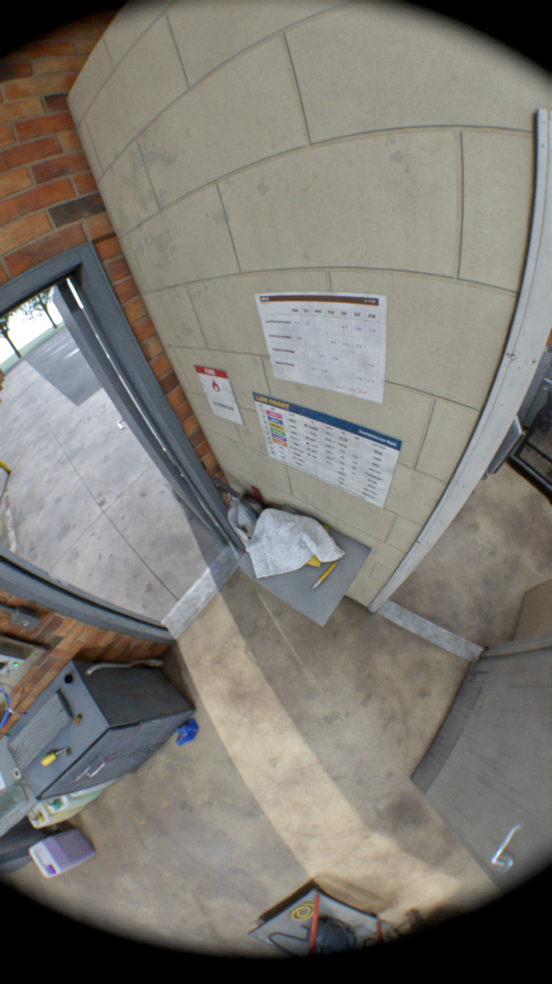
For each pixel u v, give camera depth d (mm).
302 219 308
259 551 1010
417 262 265
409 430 488
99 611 1100
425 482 550
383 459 592
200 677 1449
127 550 2250
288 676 1377
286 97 147
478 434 371
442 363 350
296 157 226
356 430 587
